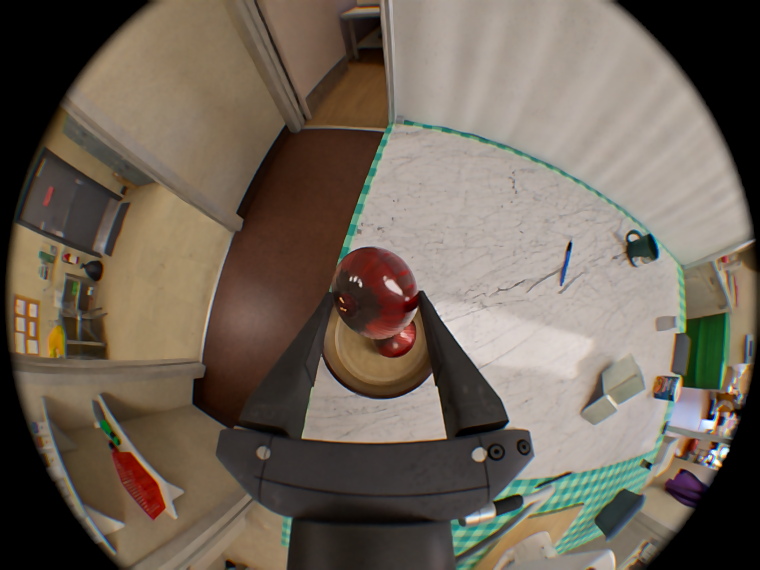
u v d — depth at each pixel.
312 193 1.317
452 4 0.144
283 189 1.341
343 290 0.187
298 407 0.107
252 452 0.069
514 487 0.363
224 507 0.457
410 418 0.413
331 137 1.389
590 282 0.424
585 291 0.422
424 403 0.416
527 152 0.478
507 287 0.438
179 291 1.296
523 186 0.471
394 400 0.420
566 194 0.462
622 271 0.418
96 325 1.392
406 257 0.460
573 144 0.368
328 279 1.225
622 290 0.411
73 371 0.237
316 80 1.222
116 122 0.215
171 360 0.992
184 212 1.411
